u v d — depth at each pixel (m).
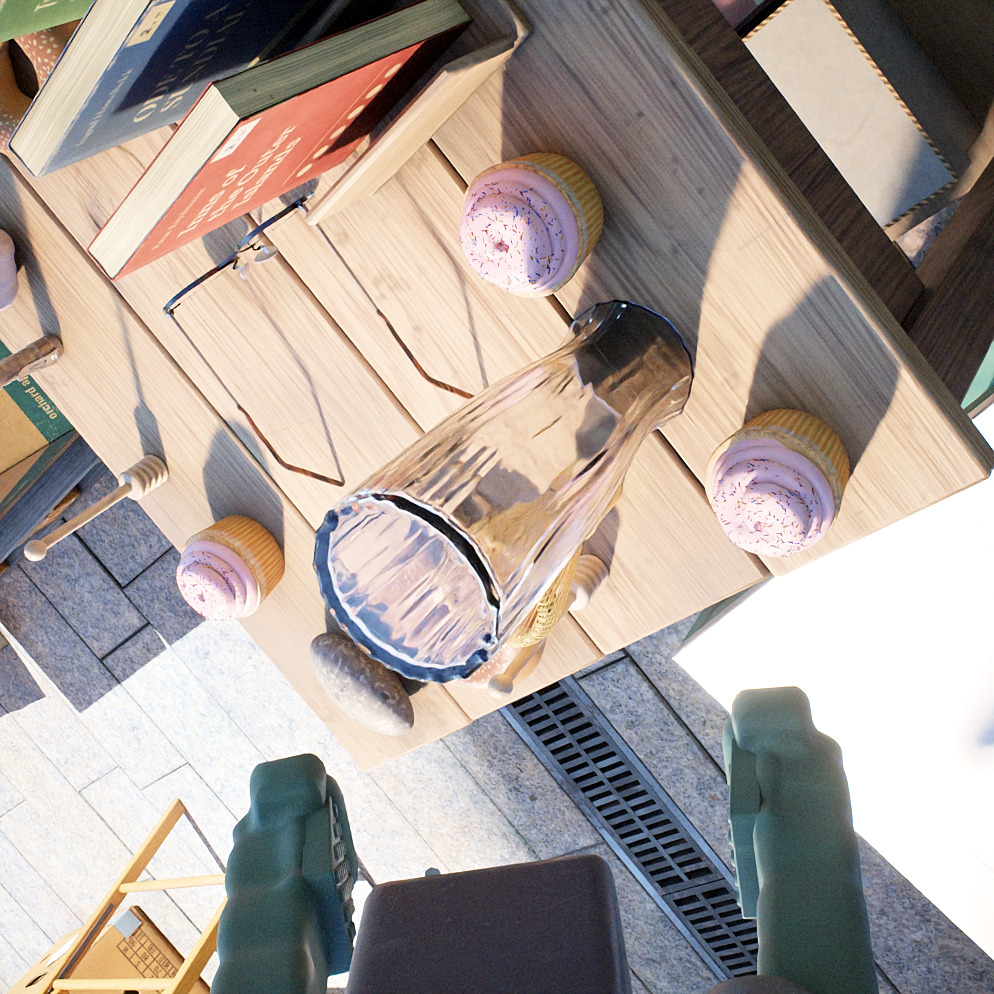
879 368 0.552
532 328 0.632
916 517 0.761
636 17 0.529
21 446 1.749
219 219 0.549
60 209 0.759
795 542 0.552
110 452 0.851
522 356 0.644
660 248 0.576
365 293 0.633
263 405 0.755
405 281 0.657
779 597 0.840
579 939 0.145
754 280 0.561
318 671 0.803
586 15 0.540
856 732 0.863
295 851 0.243
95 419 0.841
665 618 0.682
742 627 0.867
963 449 0.551
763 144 0.546
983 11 0.995
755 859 0.230
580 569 0.676
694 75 0.533
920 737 0.839
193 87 0.542
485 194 0.552
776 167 0.545
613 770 1.901
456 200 0.618
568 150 0.575
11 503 2.024
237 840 0.256
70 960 2.327
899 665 0.819
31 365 0.800
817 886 0.206
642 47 0.534
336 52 0.490
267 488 0.790
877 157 0.967
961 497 0.740
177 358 0.772
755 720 0.250
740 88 0.613
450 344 0.663
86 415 0.844
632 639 0.701
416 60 0.549
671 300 0.586
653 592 0.677
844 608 0.819
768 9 1.017
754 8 0.998
